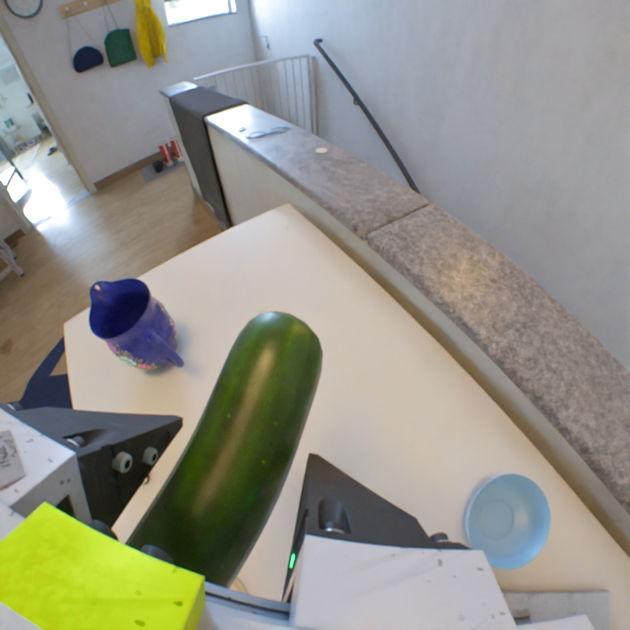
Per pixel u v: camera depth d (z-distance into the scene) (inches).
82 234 73.37
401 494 12.21
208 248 21.85
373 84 57.38
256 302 18.71
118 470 2.72
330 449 13.61
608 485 9.52
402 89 52.24
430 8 35.32
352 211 19.87
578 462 11.44
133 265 63.32
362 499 3.08
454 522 11.22
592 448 10.23
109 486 2.65
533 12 24.49
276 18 65.99
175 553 3.03
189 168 67.89
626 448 9.88
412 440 13.63
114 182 90.48
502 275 16.30
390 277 19.53
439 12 34.74
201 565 3.06
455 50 37.71
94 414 3.26
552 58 26.78
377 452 13.41
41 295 60.19
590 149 30.00
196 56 76.36
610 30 18.98
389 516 2.72
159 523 3.26
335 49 58.61
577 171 33.53
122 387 15.56
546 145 35.63
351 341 16.91
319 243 21.53
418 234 18.39
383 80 54.46
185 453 3.93
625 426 10.49
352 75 60.37
